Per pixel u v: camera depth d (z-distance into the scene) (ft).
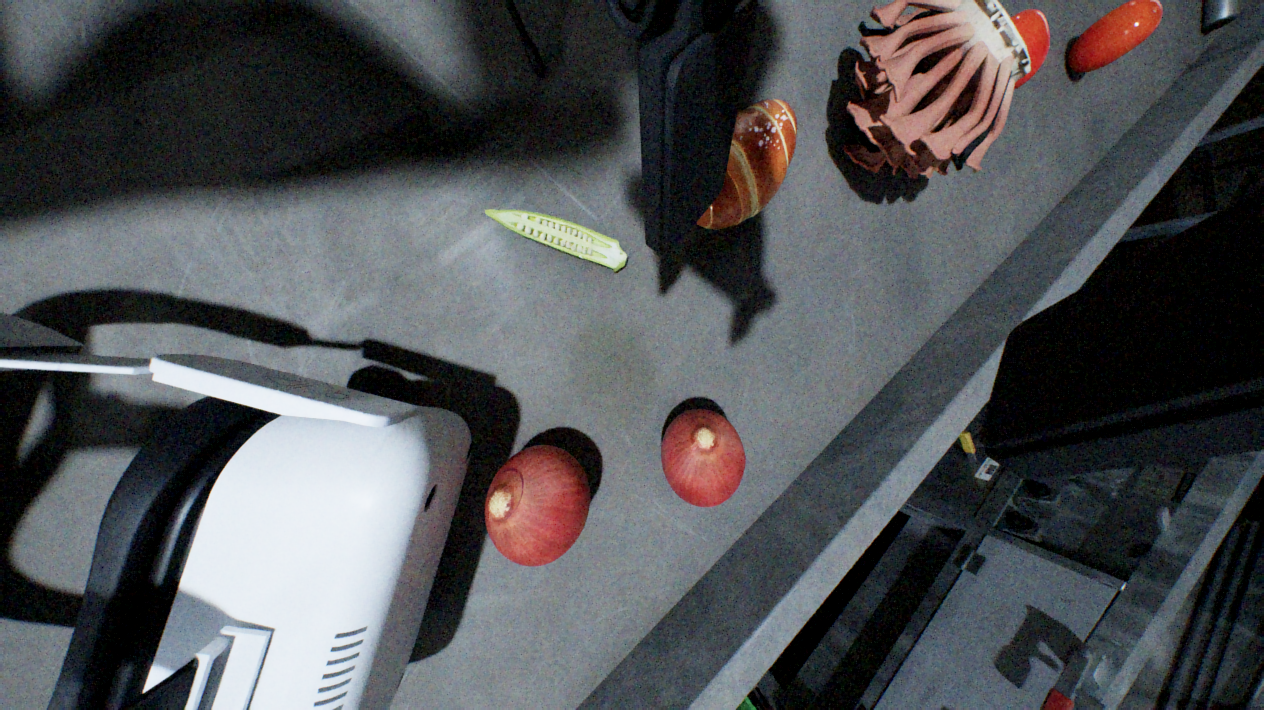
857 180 1.104
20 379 0.527
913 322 1.231
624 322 0.858
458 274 0.726
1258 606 3.213
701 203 0.268
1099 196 1.385
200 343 0.595
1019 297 1.166
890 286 1.181
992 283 1.320
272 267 0.622
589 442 0.842
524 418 0.786
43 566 0.545
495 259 0.749
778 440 1.045
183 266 0.583
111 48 0.543
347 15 0.642
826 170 1.058
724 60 0.189
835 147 1.066
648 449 0.897
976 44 0.766
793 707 2.759
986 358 1.029
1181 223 4.030
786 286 1.027
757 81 0.957
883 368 1.189
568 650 0.849
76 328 0.545
